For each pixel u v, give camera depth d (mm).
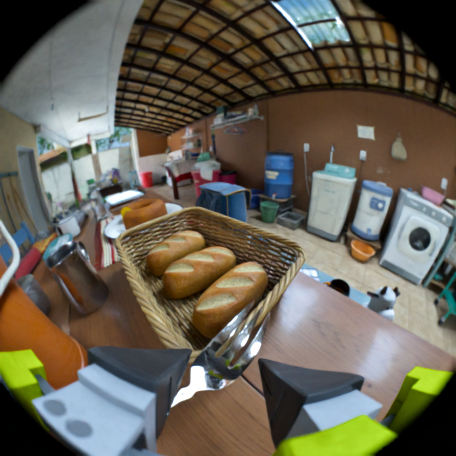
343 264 1262
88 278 180
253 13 404
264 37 736
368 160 1262
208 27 664
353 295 486
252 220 2267
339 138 1450
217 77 1688
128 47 735
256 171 2835
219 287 178
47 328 68
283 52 928
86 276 176
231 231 289
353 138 1299
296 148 2021
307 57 879
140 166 5388
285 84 1611
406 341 81
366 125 1076
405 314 568
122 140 5027
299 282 239
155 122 4241
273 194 2110
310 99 1462
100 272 272
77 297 158
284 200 2126
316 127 1625
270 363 61
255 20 523
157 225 310
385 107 744
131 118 3617
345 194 1288
